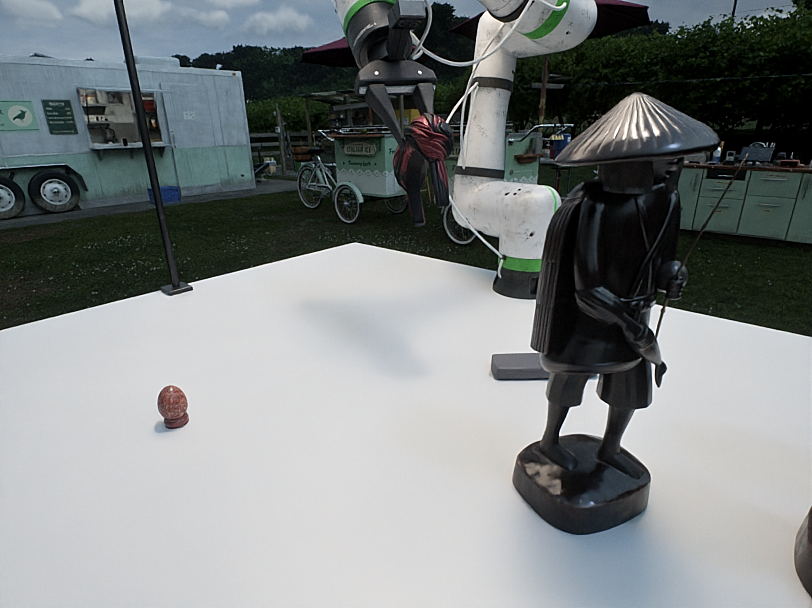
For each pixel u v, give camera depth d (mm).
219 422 639
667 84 8078
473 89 1116
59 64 7179
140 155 8354
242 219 6487
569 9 878
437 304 1054
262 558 432
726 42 7327
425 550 437
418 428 618
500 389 706
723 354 797
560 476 469
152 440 603
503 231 1069
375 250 1539
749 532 447
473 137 1126
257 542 449
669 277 395
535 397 683
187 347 866
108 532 463
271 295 1134
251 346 865
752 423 611
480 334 896
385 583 406
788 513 467
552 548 436
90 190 7902
